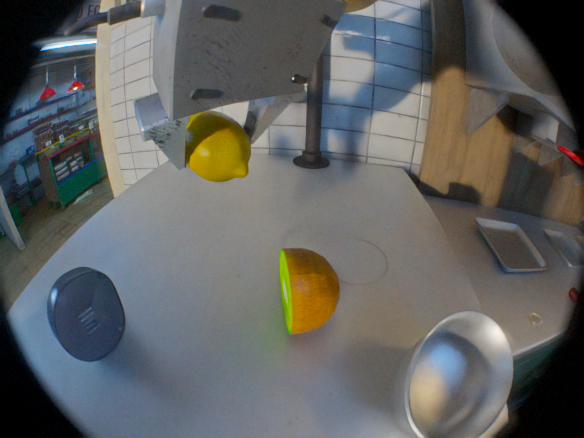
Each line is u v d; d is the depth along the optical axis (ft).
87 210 6.280
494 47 0.539
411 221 0.887
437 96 1.052
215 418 0.298
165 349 0.417
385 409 0.309
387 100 1.260
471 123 1.019
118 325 0.409
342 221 0.881
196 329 0.479
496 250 0.814
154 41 0.266
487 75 0.692
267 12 0.228
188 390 0.342
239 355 0.433
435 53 0.903
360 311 0.537
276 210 0.940
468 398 0.248
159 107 0.354
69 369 0.270
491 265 0.802
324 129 1.443
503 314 0.557
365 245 0.760
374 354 0.430
